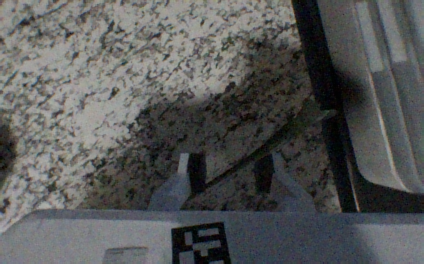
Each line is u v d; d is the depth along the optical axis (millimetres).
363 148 350
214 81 281
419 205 388
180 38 283
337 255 113
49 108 281
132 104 281
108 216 131
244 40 282
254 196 276
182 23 283
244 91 280
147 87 281
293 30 282
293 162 277
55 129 281
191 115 280
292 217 127
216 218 128
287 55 281
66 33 284
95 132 280
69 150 280
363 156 355
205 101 280
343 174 338
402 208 388
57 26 284
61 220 130
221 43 282
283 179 154
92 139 280
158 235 123
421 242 116
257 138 278
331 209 275
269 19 283
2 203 278
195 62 282
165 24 284
